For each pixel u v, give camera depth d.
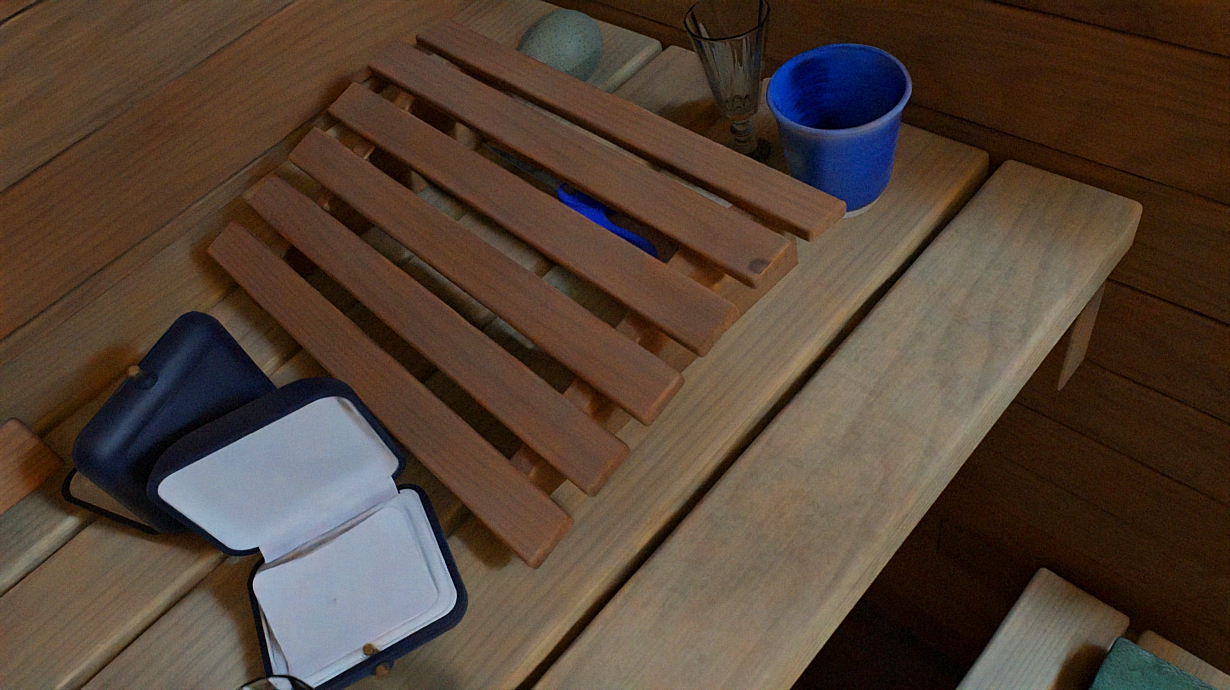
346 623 0.448
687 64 0.719
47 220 0.653
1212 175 0.500
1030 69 0.534
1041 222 0.542
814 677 1.333
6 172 0.621
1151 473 0.703
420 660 0.452
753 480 0.475
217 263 0.645
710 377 0.523
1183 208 0.527
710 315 0.458
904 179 0.589
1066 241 0.529
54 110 0.625
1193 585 0.762
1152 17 0.464
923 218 0.565
